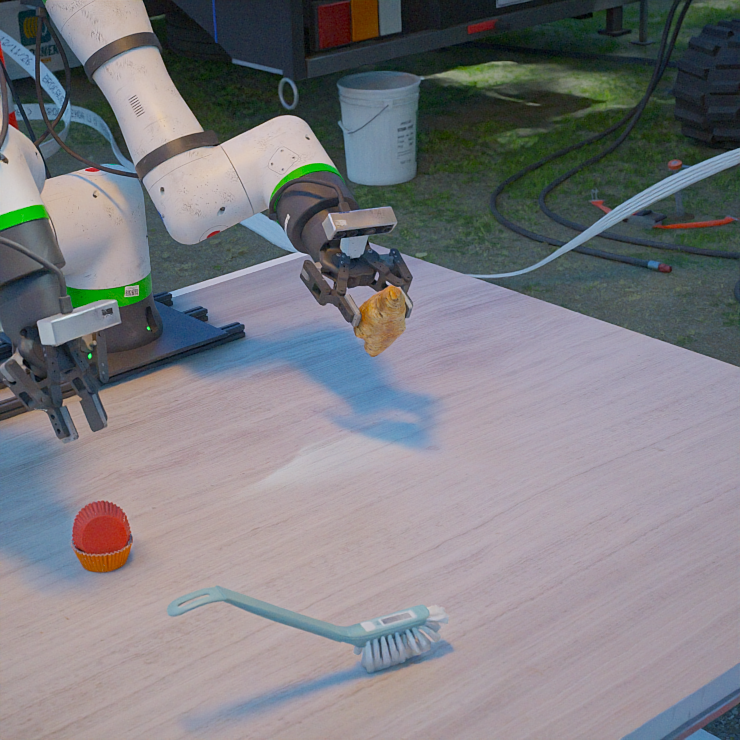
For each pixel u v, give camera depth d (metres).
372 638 1.609
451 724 1.543
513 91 7.299
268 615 1.544
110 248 2.304
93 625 1.728
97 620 1.737
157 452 2.108
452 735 1.527
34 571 1.838
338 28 5.679
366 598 1.758
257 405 2.231
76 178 2.291
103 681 1.631
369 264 2.053
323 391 2.266
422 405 2.211
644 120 6.755
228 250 5.417
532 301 2.554
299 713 1.569
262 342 2.440
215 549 1.869
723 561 1.801
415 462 2.054
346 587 1.781
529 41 8.221
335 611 1.736
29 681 1.636
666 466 2.017
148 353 2.348
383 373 2.316
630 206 4.648
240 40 5.775
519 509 1.930
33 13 7.429
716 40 6.151
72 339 1.660
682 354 2.338
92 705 1.594
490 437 2.112
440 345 2.403
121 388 2.302
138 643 1.693
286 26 5.551
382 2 5.782
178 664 1.654
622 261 5.175
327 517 1.929
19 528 1.933
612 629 1.684
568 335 2.420
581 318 2.480
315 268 2.024
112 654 1.676
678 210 5.565
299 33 5.566
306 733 1.539
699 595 1.738
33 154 1.805
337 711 1.569
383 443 2.107
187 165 2.125
